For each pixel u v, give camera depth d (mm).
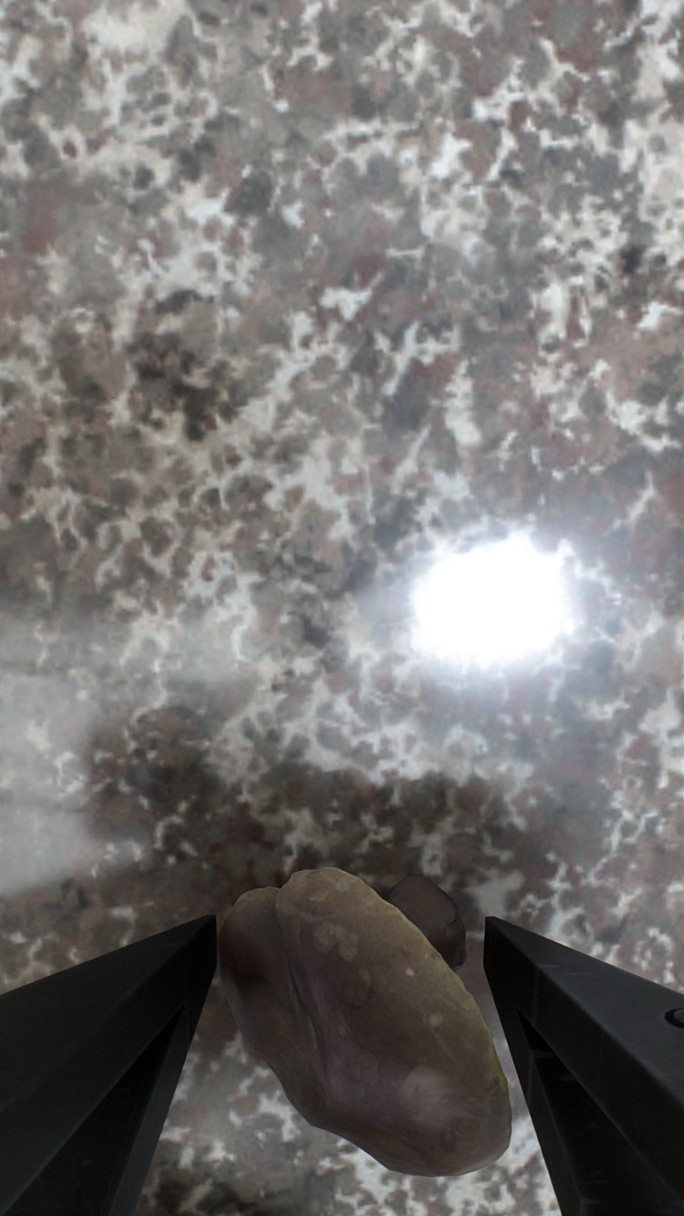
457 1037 102
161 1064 107
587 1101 102
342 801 145
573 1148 97
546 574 143
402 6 133
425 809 146
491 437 140
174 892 145
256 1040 126
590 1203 91
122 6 131
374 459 140
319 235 136
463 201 137
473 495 141
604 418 141
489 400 140
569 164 137
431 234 137
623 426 141
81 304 135
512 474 141
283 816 144
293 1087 122
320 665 142
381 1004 103
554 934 149
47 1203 91
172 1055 111
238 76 133
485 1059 103
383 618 142
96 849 143
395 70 134
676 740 147
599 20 135
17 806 142
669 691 146
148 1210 150
